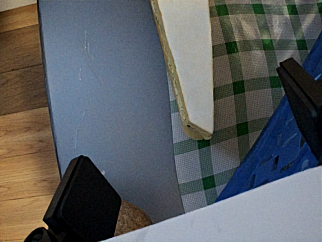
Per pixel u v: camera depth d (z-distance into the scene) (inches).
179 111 9.81
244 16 10.10
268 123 9.91
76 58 9.77
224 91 10.04
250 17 10.12
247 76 10.11
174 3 8.13
